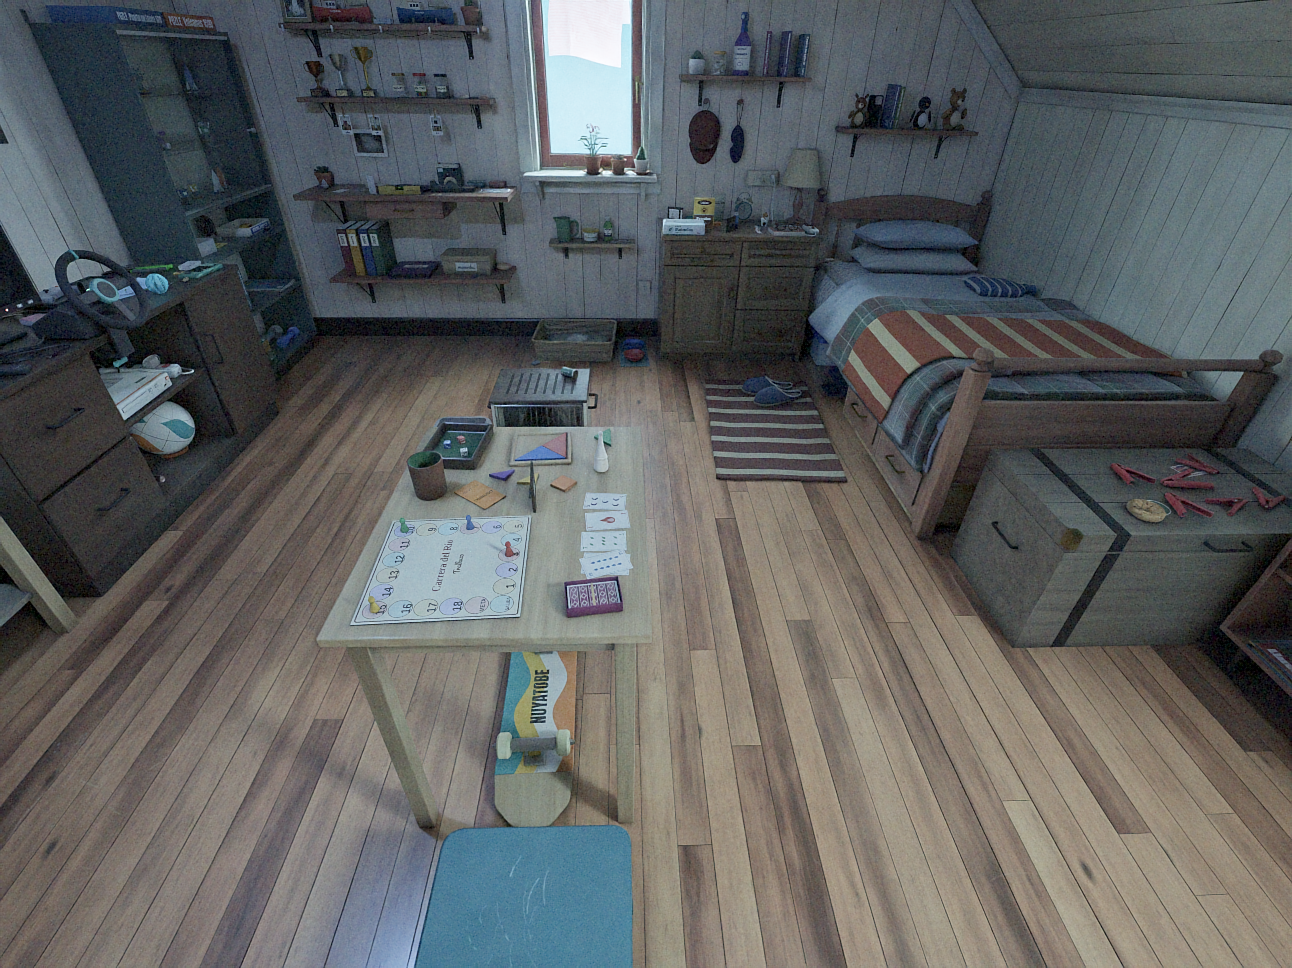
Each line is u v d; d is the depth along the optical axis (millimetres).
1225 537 1622
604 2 2937
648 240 3597
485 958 991
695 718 1639
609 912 1049
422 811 1349
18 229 2147
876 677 1759
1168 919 1261
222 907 1251
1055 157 2973
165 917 1233
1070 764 1546
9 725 1579
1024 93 3169
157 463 2436
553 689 1657
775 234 3194
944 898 1290
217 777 1479
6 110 2100
